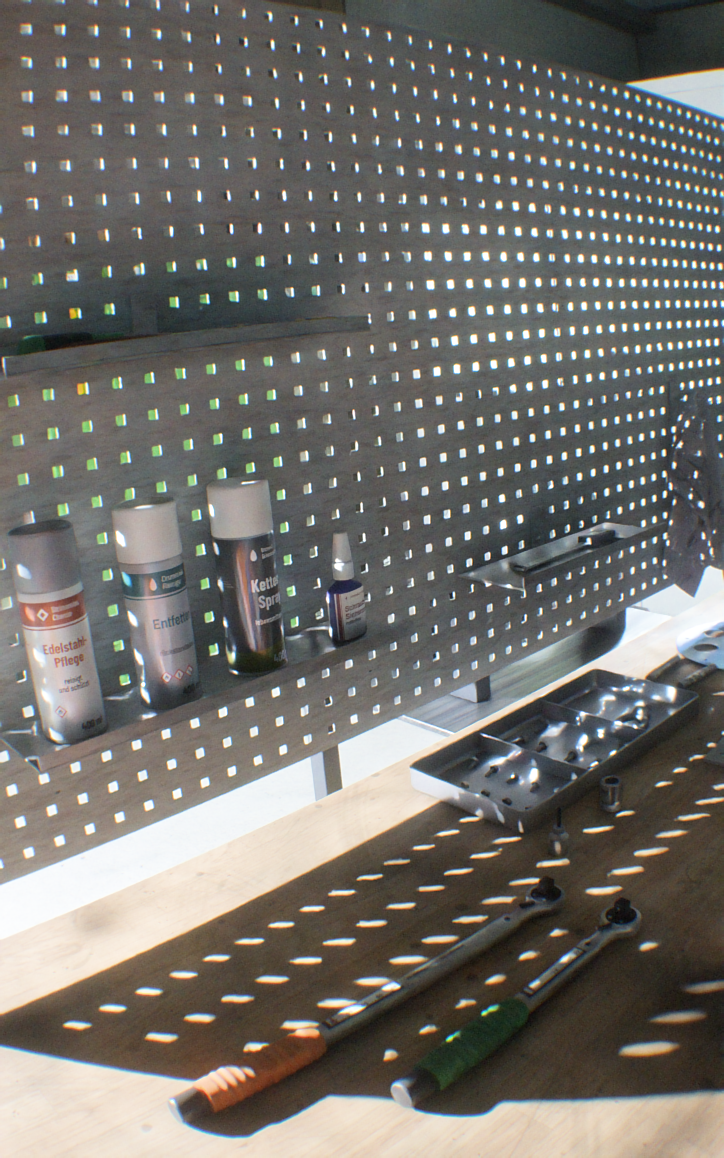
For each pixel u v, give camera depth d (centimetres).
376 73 106.0
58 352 73.8
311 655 102.2
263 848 109.4
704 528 162.1
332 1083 70.3
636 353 151.4
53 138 80.8
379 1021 78.0
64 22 78.4
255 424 102.8
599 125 137.6
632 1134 60.5
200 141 91.9
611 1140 60.3
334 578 104.7
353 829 112.5
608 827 106.8
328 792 213.5
